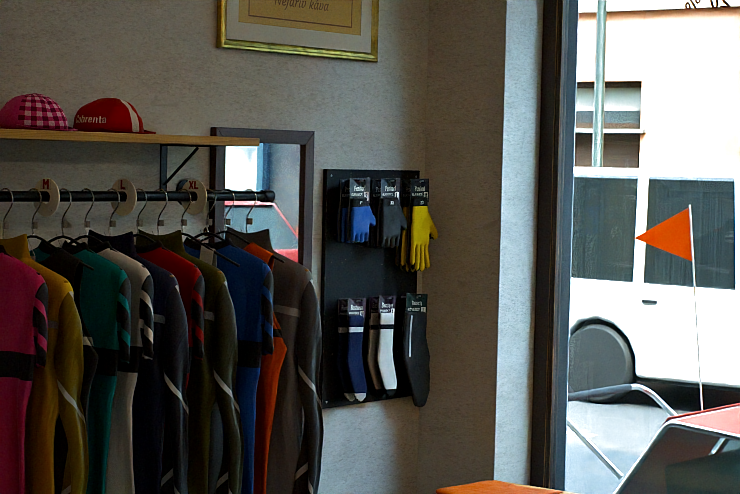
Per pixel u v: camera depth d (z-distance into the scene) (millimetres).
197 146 4700
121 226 4718
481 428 5636
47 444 3918
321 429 4544
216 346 4264
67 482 3919
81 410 3911
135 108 4738
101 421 4090
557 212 5688
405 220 5527
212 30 4953
